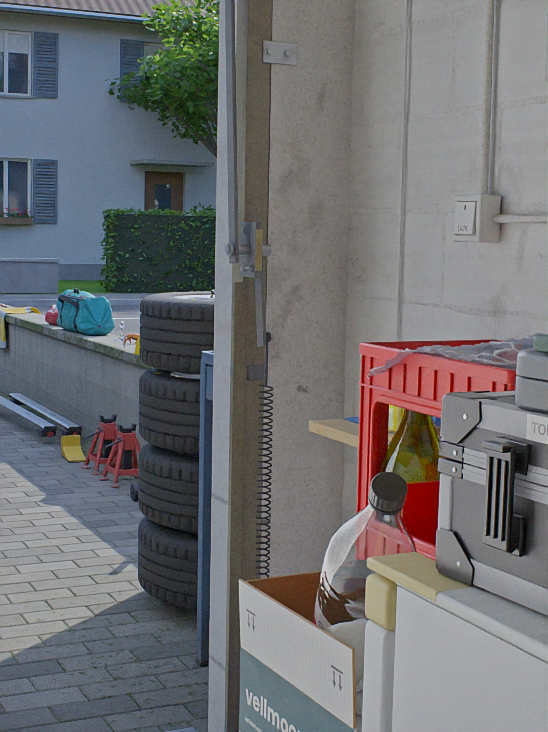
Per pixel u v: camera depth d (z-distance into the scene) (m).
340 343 2.287
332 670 1.100
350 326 2.272
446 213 1.970
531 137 1.761
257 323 2.151
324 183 2.233
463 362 1.185
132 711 2.763
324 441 2.295
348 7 2.214
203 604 3.038
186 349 3.252
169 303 3.293
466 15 1.897
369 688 1.035
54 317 6.925
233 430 2.186
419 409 1.259
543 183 1.739
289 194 2.204
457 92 1.928
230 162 2.121
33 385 7.334
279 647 1.198
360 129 2.214
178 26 25.526
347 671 1.075
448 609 0.918
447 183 1.964
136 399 5.566
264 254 2.150
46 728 2.647
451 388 1.207
